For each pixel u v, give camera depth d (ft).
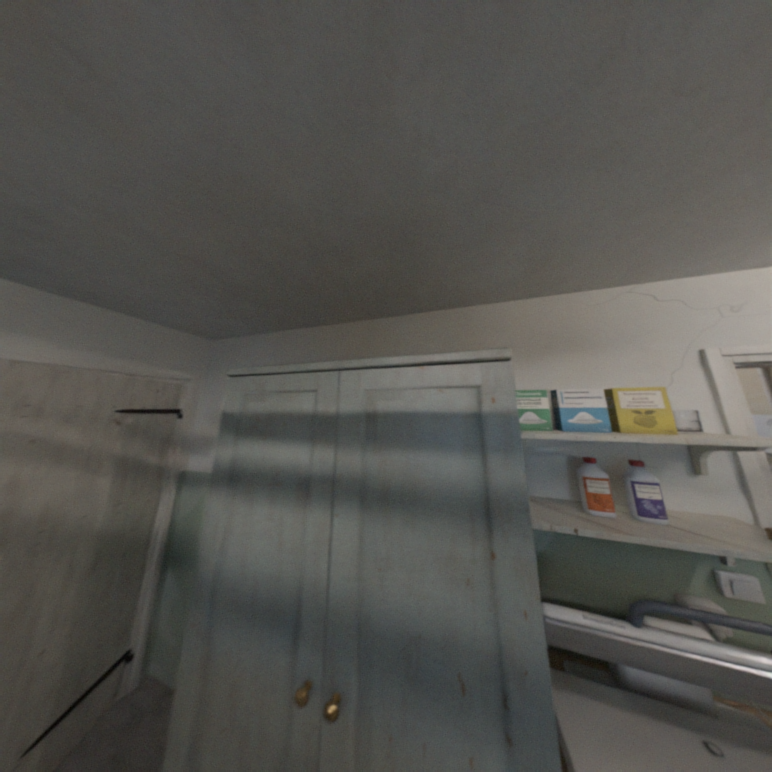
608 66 1.030
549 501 2.480
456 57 1.006
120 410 3.369
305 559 1.812
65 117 1.219
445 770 1.299
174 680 3.586
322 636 1.651
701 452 2.205
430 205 1.728
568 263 2.393
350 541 1.733
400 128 1.259
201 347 4.842
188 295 3.093
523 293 3.003
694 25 0.920
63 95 1.134
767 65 1.025
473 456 1.609
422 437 1.735
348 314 3.679
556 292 2.974
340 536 1.764
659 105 1.160
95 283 2.813
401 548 1.616
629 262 2.372
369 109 1.180
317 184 1.571
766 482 2.119
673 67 1.032
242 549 2.012
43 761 2.645
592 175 1.504
